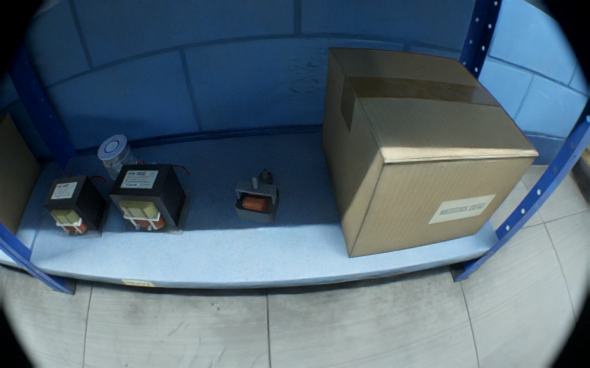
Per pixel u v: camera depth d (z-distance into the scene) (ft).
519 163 0.860
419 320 1.494
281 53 1.450
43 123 1.383
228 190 1.546
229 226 1.404
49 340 1.239
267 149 1.742
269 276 1.242
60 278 1.492
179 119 1.739
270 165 1.659
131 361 1.293
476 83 1.141
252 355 1.398
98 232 1.348
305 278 1.239
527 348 1.217
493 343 1.312
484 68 1.495
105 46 1.217
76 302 1.482
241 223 1.416
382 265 1.267
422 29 1.319
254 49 1.415
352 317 1.538
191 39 1.314
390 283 1.664
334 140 1.391
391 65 1.162
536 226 1.859
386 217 1.027
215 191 1.541
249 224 1.412
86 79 1.349
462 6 1.157
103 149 1.486
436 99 0.993
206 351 1.397
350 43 1.416
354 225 1.150
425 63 1.214
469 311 1.488
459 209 1.060
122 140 1.528
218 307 1.576
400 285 1.651
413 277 1.680
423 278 1.670
